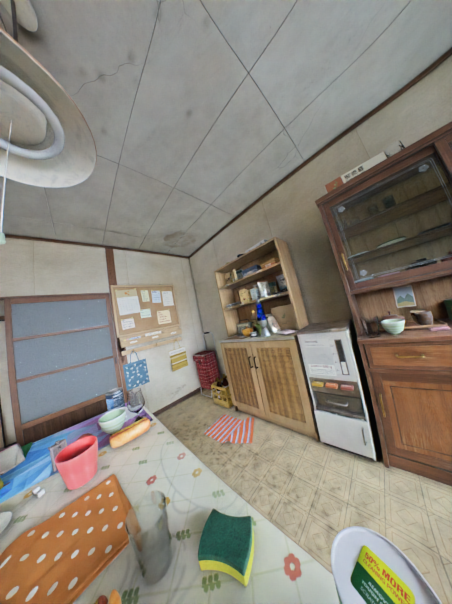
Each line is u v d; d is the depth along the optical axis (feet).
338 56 2.237
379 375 2.727
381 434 2.657
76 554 0.791
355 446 2.904
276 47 2.077
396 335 2.562
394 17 1.923
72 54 1.771
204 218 6.202
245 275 5.510
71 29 1.603
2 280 4.250
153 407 6.382
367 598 0.291
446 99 2.398
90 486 1.267
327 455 3.182
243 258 5.588
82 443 1.530
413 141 2.790
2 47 0.930
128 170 3.652
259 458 3.521
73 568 0.733
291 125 3.330
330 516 2.154
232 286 6.393
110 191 4.090
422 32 2.090
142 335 6.729
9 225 4.173
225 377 7.239
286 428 4.271
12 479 1.425
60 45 1.684
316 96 2.805
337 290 4.166
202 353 7.599
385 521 1.915
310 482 2.734
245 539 0.721
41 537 0.887
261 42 2.007
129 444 1.775
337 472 2.780
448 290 2.691
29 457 1.746
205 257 8.315
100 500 1.110
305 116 3.169
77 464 1.271
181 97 2.529
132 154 3.313
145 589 0.644
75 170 1.796
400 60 2.343
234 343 5.344
